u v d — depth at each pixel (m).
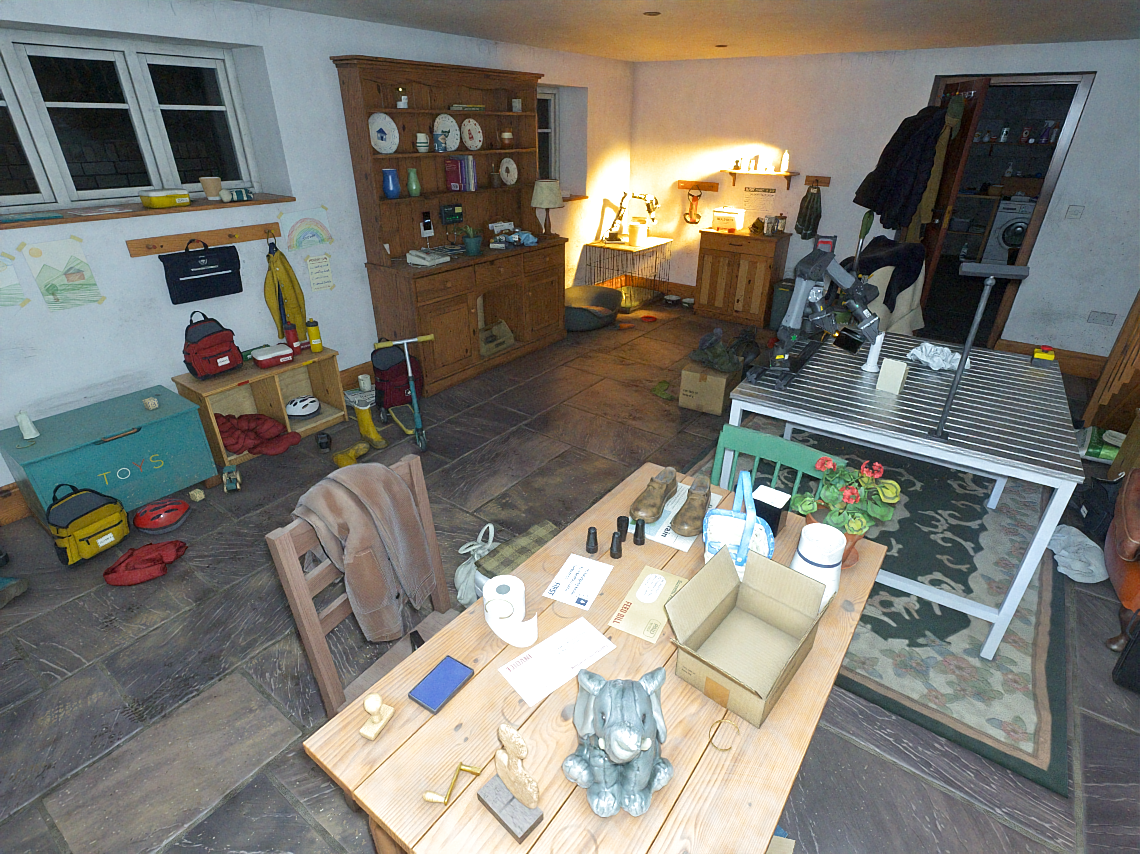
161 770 1.741
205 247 3.082
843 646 1.229
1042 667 2.095
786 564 1.455
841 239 5.218
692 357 3.991
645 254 5.790
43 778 1.714
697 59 5.358
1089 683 2.052
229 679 2.023
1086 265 4.325
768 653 1.204
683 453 3.440
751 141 5.350
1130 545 2.052
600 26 3.560
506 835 0.897
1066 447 1.904
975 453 1.876
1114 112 3.952
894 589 2.437
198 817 1.626
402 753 1.010
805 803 1.677
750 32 3.714
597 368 4.601
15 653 2.109
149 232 2.914
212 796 1.675
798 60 4.902
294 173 3.399
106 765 1.752
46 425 2.678
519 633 1.198
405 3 2.928
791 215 5.387
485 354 4.504
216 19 2.889
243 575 2.482
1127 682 2.004
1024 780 1.745
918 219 4.718
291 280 3.471
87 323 2.816
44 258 2.622
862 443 3.186
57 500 2.450
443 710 1.084
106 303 2.854
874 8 2.889
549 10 3.062
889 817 1.648
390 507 1.342
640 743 0.763
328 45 3.351
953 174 4.236
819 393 2.260
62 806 1.647
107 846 1.558
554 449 3.462
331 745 1.021
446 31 3.853
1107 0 2.633
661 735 0.892
